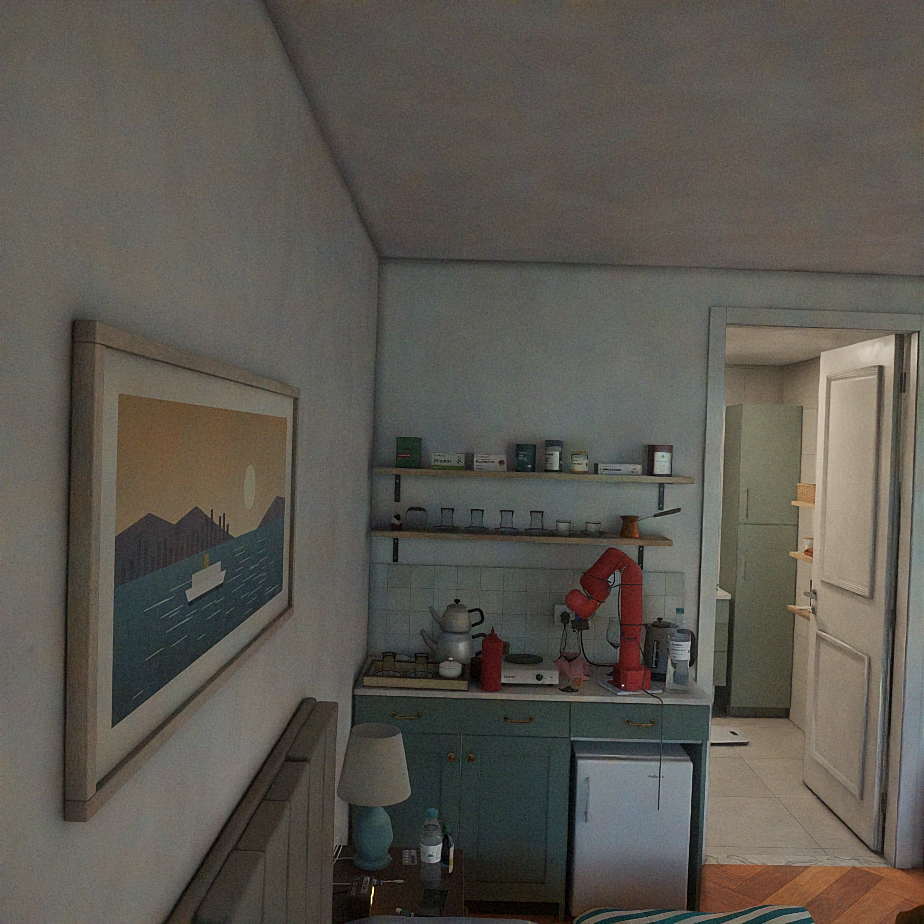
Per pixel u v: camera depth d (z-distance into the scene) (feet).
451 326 12.698
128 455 3.276
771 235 10.625
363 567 11.928
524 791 11.085
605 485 12.739
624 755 11.218
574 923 7.407
